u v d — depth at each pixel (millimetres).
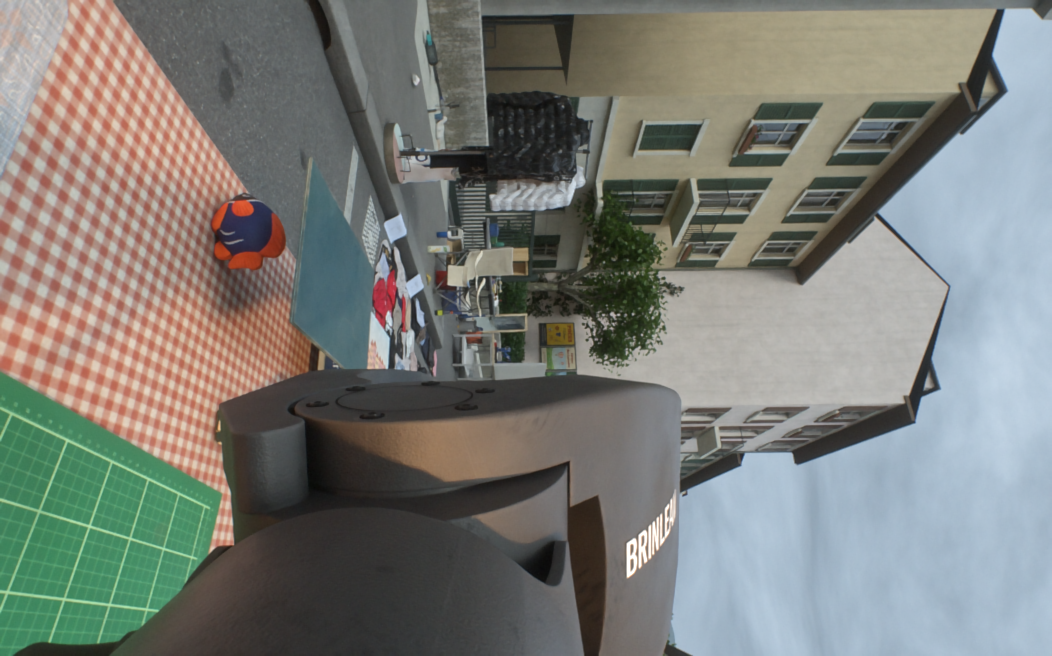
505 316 11840
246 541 75
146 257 489
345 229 648
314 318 543
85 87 421
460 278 6648
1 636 343
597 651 121
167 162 521
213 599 57
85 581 411
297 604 53
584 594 125
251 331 685
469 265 7033
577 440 110
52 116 390
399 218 4744
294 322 493
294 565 61
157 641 51
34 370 373
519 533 91
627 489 124
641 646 134
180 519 529
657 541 138
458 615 58
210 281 593
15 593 353
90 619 415
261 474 86
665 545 146
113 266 448
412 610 56
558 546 95
